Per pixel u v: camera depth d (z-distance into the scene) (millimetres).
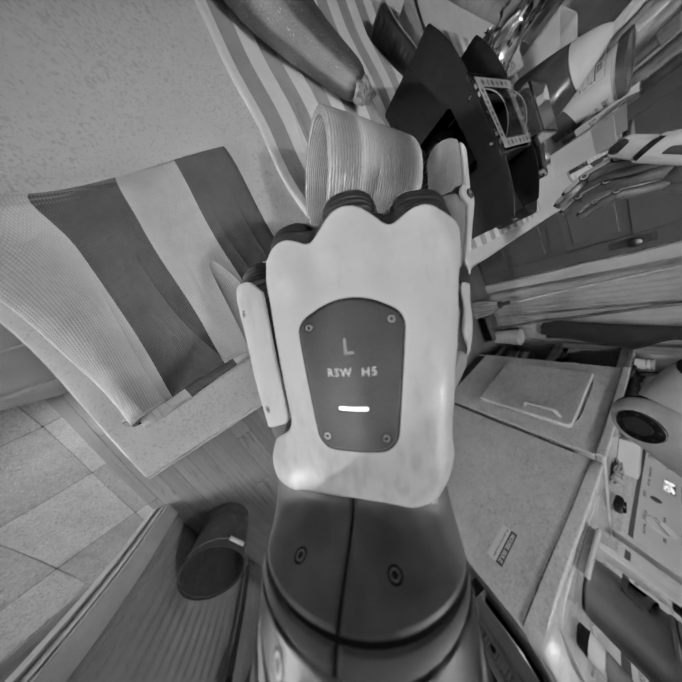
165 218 114
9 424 555
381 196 104
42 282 86
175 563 639
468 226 59
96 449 649
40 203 83
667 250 759
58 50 94
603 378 829
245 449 902
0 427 549
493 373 1312
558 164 396
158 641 501
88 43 98
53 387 506
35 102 90
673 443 191
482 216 179
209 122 124
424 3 222
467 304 52
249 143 137
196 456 811
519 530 544
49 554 596
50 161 91
